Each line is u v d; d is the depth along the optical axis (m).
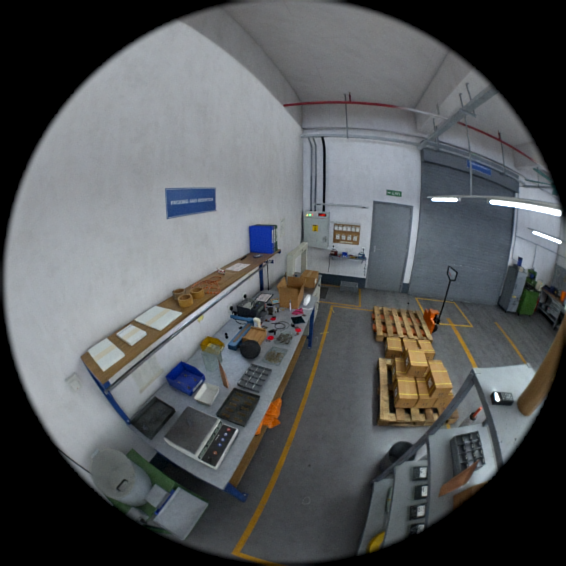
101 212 0.748
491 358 2.128
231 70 1.322
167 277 1.326
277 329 2.065
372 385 2.222
